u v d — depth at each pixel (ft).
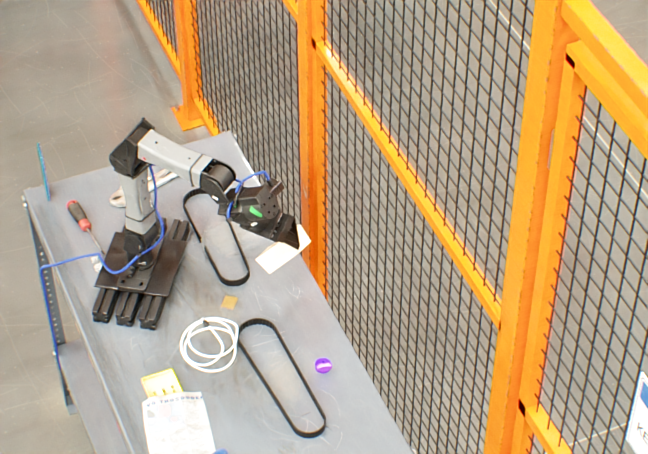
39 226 13.560
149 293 12.818
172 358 12.541
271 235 11.953
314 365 12.483
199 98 18.402
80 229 13.531
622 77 8.440
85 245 13.400
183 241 13.215
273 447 11.935
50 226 13.559
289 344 12.634
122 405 12.218
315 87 13.805
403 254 13.018
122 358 12.543
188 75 18.324
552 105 9.438
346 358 12.530
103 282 12.902
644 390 9.295
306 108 14.070
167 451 11.911
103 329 12.753
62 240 13.443
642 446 9.541
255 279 13.120
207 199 13.771
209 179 11.662
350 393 12.287
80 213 13.533
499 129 10.380
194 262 13.257
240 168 14.037
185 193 13.825
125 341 12.665
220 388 12.330
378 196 13.178
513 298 10.749
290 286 13.063
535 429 11.181
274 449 11.922
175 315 12.853
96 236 13.473
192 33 17.790
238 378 12.397
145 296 12.997
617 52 8.498
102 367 12.481
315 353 12.568
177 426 12.073
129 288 12.818
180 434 12.021
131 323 12.733
